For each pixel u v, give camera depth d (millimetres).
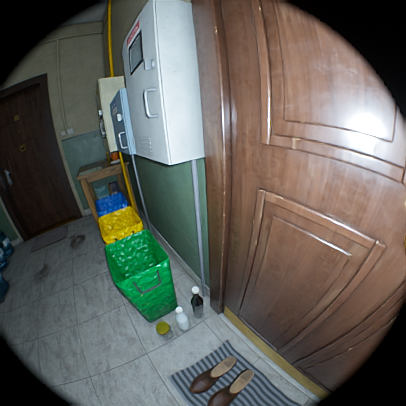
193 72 381
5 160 1238
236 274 622
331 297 280
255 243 458
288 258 369
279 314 453
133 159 1100
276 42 187
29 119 1275
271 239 402
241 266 575
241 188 448
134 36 350
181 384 534
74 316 853
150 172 1139
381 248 164
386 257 161
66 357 575
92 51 1264
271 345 547
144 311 773
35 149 1493
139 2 424
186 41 320
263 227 421
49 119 1376
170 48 312
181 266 1286
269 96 262
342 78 136
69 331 743
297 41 154
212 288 811
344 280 246
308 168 268
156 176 1060
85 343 694
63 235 1744
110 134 1015
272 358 578
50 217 1943
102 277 1197
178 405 434
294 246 344
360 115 142
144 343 748
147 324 861
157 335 797
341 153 195
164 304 849
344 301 243
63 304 925
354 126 159
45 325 730
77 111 1568
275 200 352
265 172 361
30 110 1230
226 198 490
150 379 558
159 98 377
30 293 946
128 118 678
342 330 254
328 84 161
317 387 325
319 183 259
